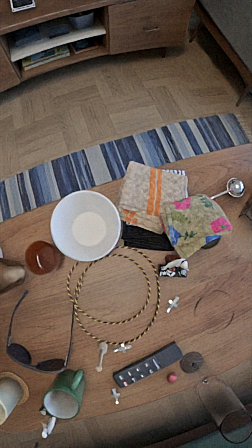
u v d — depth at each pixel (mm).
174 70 1123
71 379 382
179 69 1125
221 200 485
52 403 353
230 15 769
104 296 454
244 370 890
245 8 700
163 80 1107
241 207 484
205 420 851
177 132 1049
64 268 460
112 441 832
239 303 453
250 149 507
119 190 449
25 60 907
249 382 880
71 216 455
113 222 437
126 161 1022
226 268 464
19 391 397
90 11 795
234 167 498
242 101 1101
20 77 922
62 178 1008
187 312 450
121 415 856
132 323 446
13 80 899
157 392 423
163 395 421
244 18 718
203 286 458
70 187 1002
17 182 1005
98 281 458
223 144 1046
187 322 447
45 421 406
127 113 1066
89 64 1123
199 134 1051
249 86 927
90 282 457
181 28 878
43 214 476
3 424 401
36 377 423
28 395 411
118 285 457
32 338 437
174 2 742
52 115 1063
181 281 459
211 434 586
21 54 793
